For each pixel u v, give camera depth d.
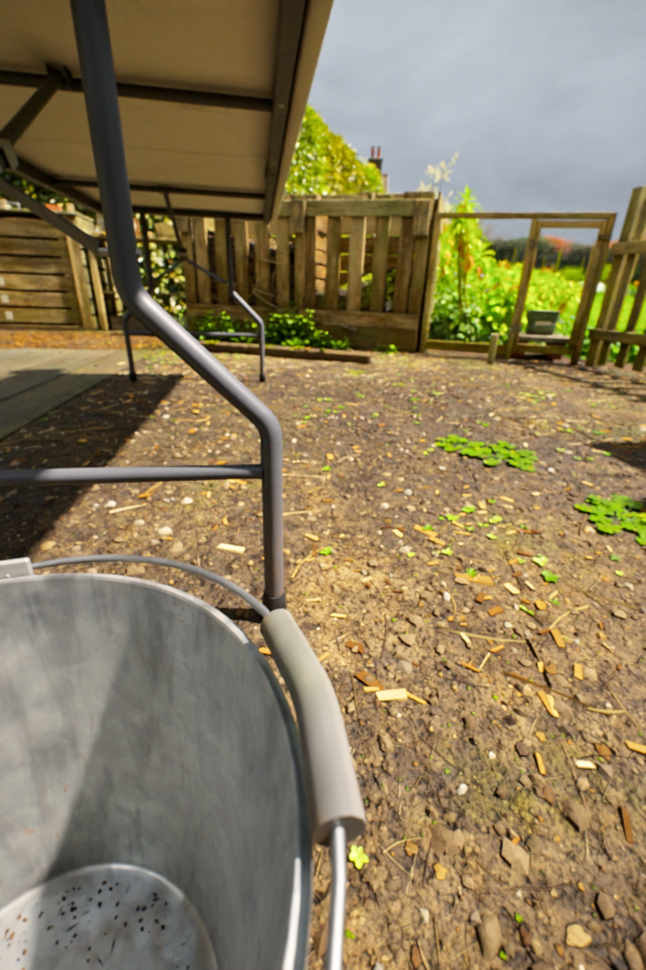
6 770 0.269
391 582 0.647
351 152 8.530
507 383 2.210
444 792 0.375
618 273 2.676
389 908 0.302
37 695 0.266
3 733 0.263
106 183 0.347
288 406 1.613
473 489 0.973
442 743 0.416
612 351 3.174
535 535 0.791
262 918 0.173
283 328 3.352
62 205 4.806
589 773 0.394
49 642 0.260
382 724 0.432
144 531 0.758
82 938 0.273
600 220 2.642
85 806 0.293
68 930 0.276
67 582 0.252
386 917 0.298
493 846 0.338
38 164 1.153
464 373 2.481
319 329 3.376
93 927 0.278
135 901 0.290
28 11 0.504
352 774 0.136
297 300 3.366
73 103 0.755
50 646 0.260
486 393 1.963
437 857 0.330
